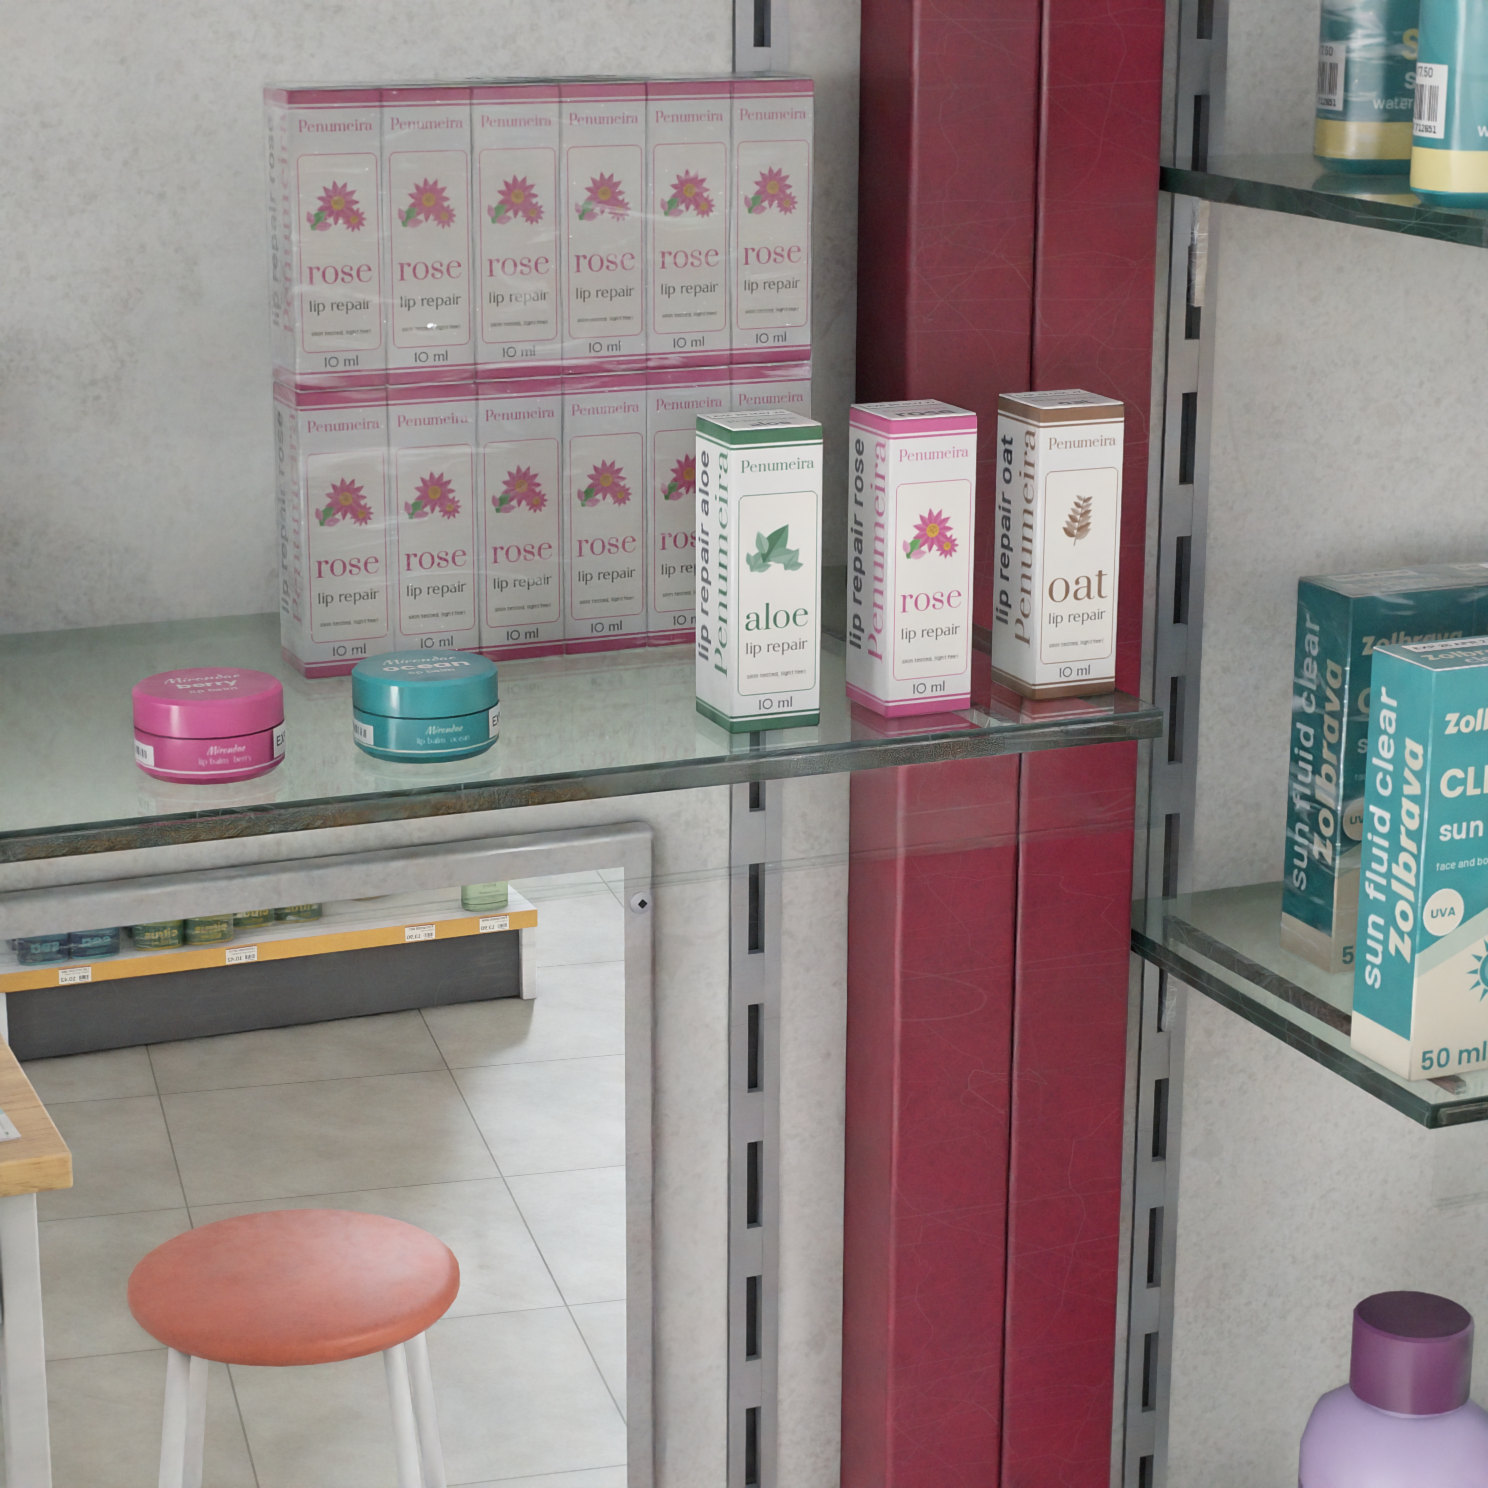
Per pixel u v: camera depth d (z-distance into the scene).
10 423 0.964
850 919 1.115
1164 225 1.099
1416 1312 1.050
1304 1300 1.233
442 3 0.984
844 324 1.061
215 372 0.984
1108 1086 1.128
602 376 0.935
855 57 1.040
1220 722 1.156
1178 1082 1.184
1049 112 1.030
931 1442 1.136
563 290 0.924
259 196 0.977
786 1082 1.122
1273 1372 1.236
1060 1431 1.156
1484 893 0.977
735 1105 1.115
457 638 0.936
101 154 0.955
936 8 1.006
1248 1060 1.196
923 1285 1.118
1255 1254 1.219
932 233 1.024
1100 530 0.898
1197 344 1.113
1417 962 0.974
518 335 0.922
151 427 0.981
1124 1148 1.184
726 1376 1.141
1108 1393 1.160
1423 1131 1.236
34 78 0.943
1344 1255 1.236
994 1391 1.141
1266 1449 1.244
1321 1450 1.053
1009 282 1.039
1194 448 1.123
